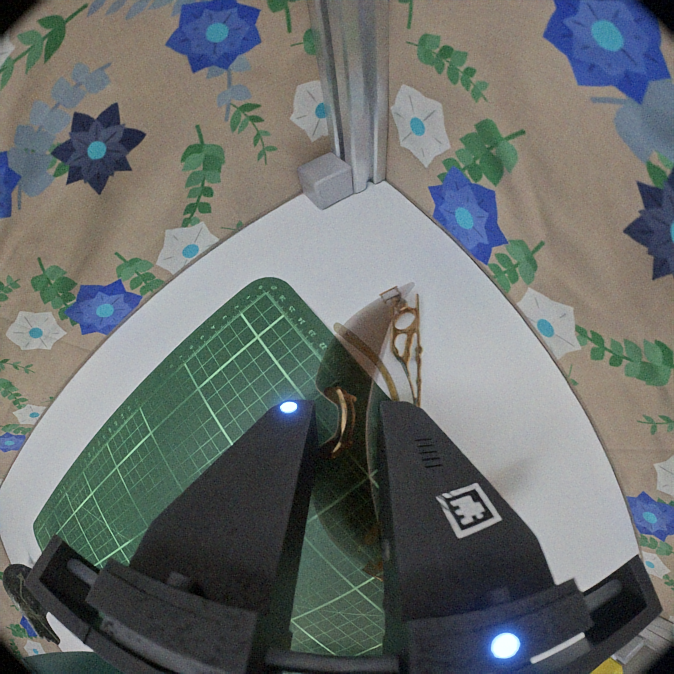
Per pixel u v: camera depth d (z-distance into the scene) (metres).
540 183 0.079
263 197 0.167
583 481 0.105
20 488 0.132
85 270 0.114
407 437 0.075
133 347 0.161
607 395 0.096
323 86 0.109
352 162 0.149
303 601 0.103
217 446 0.134
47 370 0.134
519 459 0.118
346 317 0.151
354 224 0.170
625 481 0.091
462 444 0.125
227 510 0.051
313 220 0.174
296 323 0.150
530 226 0.098
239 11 0.051
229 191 0.146
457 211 0.139
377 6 0.055
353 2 0.051
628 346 0.074
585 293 0.088
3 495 0.128
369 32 0.071
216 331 0.154
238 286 0.165
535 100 0.053
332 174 0.152
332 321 0.151
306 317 0.151
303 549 0.114
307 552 0.113
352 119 0.117
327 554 0.112
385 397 0.134
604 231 0.063
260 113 0.111
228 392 0.142
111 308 0.151
